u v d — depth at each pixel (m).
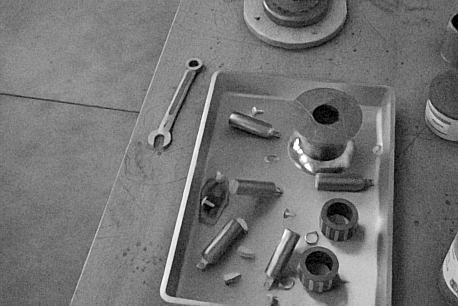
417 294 0.927
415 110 1.127
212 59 1.212
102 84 2.396
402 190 1.031
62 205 2.090
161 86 1.176
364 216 1.001
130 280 0.952
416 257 0.961
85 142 2.239
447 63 1.190
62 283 1.929
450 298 0.904
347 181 1.014
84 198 2.104
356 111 1.010
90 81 2.406
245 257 0.966
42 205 2.092
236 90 1.153
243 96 1.152
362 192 1.027
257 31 1.229
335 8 1.259
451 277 0.878
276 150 1.080
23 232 2.035
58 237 2.021
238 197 1.028
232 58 1.212
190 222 0.995
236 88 1.150
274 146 1.085
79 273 1.947
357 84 1.106
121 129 2.268
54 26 2.587
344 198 1.022
